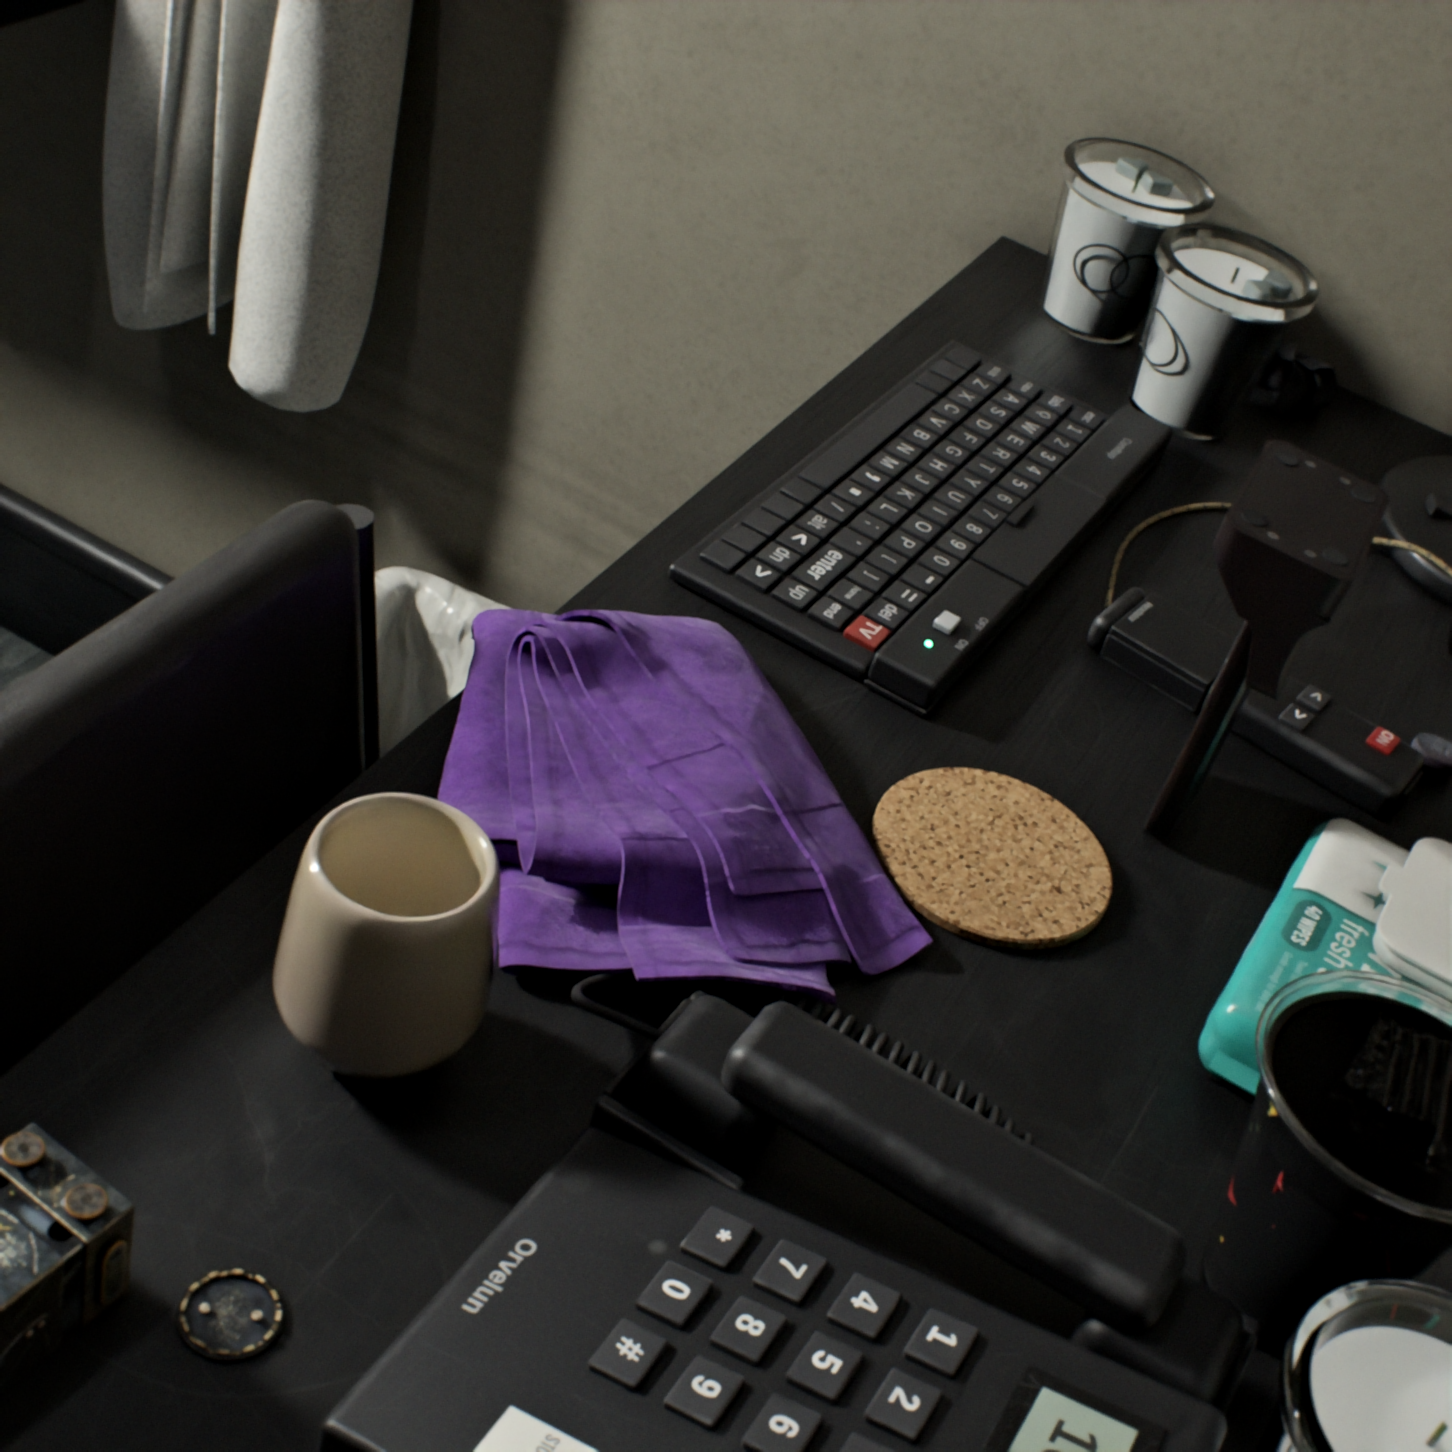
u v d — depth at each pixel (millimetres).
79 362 1741
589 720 805
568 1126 686
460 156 1463
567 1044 713
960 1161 621
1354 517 800
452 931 631
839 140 1323
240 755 790
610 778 785
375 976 631
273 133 1375
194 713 754
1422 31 1132
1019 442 1079
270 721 801
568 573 1605
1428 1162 623
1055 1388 579
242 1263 619
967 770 871
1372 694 998
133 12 1395
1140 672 958
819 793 817
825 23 1289
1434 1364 588
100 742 709
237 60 1410
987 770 884
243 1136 654
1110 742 919
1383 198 1185
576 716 808
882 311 1369
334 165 1390
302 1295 616
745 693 834
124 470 1780
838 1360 580
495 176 1458
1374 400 1245
